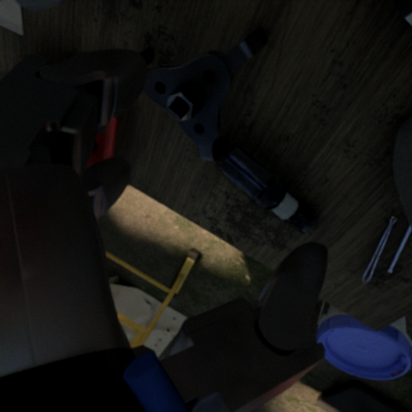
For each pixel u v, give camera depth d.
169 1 0.277
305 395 2.133
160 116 0.346
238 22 0.265
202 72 0.256
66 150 0.107
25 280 0.065
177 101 0.275
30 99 0.104
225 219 0.394
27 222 0.072
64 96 0.109
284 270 0.125
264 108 0.297
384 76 0.247
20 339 0.060
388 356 1.260
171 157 0.372
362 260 0.350
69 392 0.057
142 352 0.093
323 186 0.318
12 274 0.065
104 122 0.144
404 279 0.342
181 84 0.269
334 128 0.283
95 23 0.315
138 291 2.199
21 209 0.074
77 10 0.315
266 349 0.099
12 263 0.066
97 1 0.302
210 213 0.398
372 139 0.276
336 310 1.315
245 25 0.265
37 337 0.062
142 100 0.344
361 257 0.348
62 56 0.352
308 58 0.260
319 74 0.264
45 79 0.113
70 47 0.342
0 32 0.367
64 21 0.327
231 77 0.257
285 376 0.095
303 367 0.098
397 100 0.253
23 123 0.096
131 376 0.059
